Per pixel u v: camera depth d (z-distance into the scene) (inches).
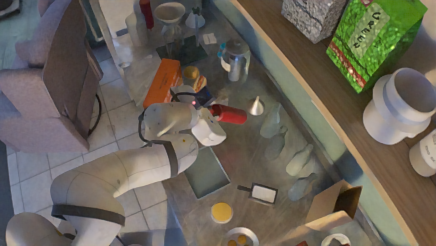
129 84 49.55
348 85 22.59
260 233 36.84
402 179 18.26
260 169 41.70
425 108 17.28
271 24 26.22
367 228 35.64
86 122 78.35
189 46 53.54
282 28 25.96
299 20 24.82
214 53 53.47
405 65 21.93
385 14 16.81
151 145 24.85
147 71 51.09
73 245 14.02
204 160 42.20
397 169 18.68
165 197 73.29
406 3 15.61
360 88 21.39
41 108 53.94
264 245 35.98
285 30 25.83
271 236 36.61
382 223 32.92
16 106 52.56
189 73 49.30
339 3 21.47
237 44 42.43
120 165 19.54
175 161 21.84
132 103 88.44
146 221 69.80
